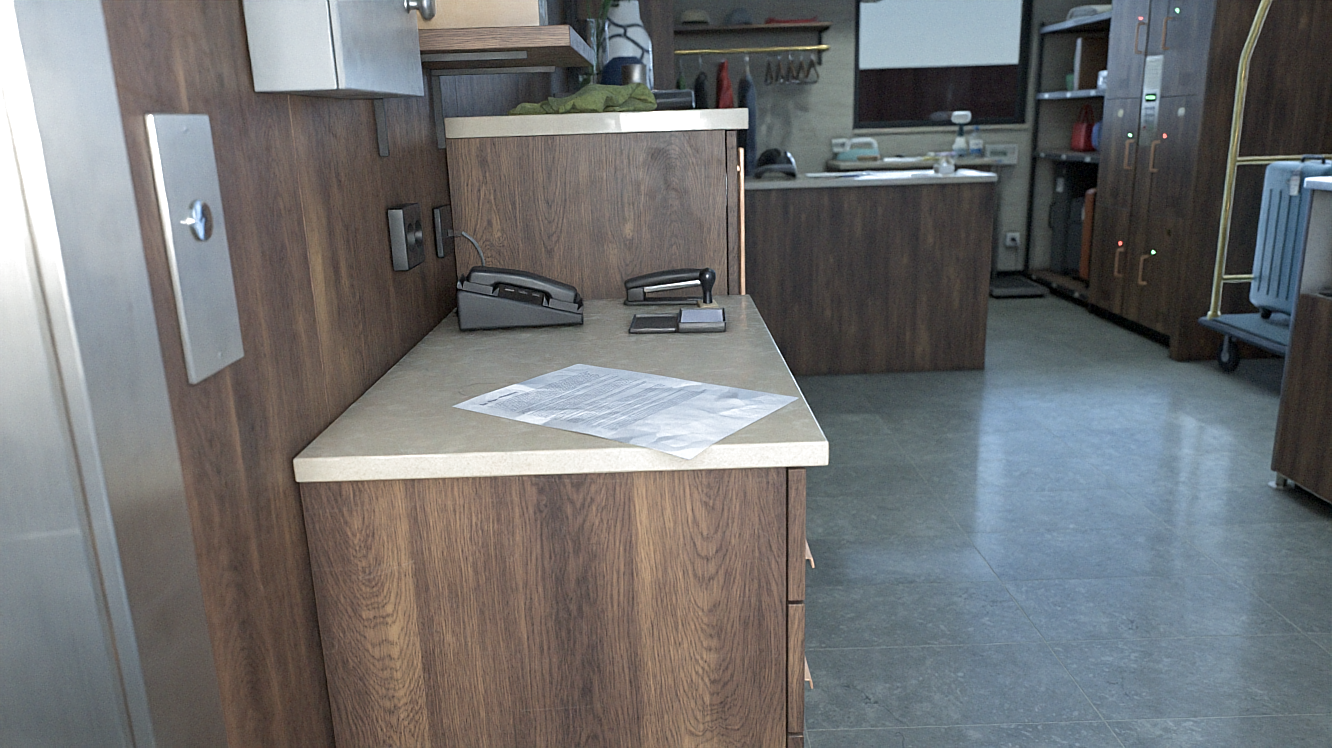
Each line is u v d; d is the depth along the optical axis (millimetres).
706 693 1000
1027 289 6238
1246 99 4297
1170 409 3894
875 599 2448
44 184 546
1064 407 3964
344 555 956
